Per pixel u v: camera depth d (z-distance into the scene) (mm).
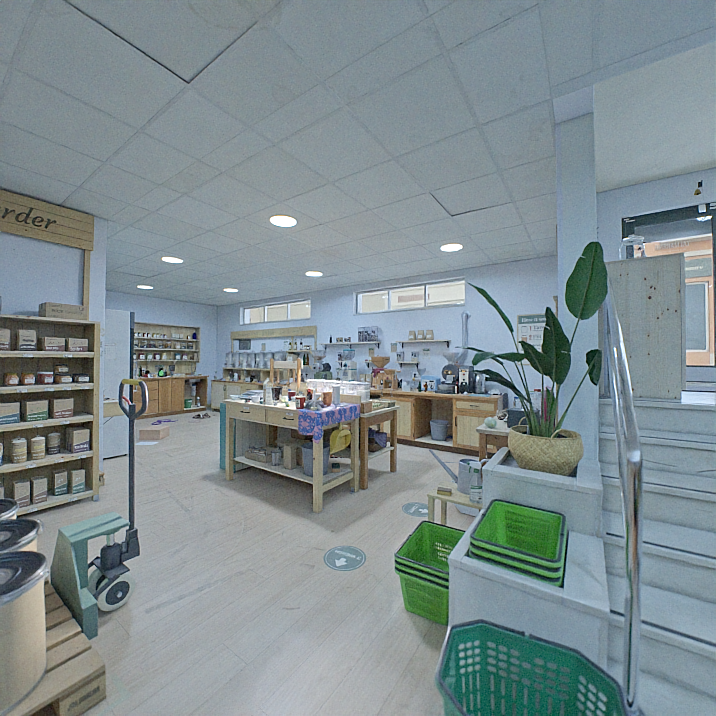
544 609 1119
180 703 1229
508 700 1094
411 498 3148
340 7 1332
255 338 8211
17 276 2861
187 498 3103
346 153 2320
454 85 1724
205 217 3386
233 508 2908
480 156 2340
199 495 3175
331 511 2870
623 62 1556
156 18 1375
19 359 2840
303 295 7284
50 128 2033
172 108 1887
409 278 5811
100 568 1724
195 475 3720
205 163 2435
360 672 1372
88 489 3026
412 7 1330
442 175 2592
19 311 2872
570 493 1517
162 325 7967
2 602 1025
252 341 8277
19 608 1081
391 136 2137
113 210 3208
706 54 2259
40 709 1183
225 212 3270
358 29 1426
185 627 1595
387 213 3285
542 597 1121
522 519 1598
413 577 1658
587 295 1563
